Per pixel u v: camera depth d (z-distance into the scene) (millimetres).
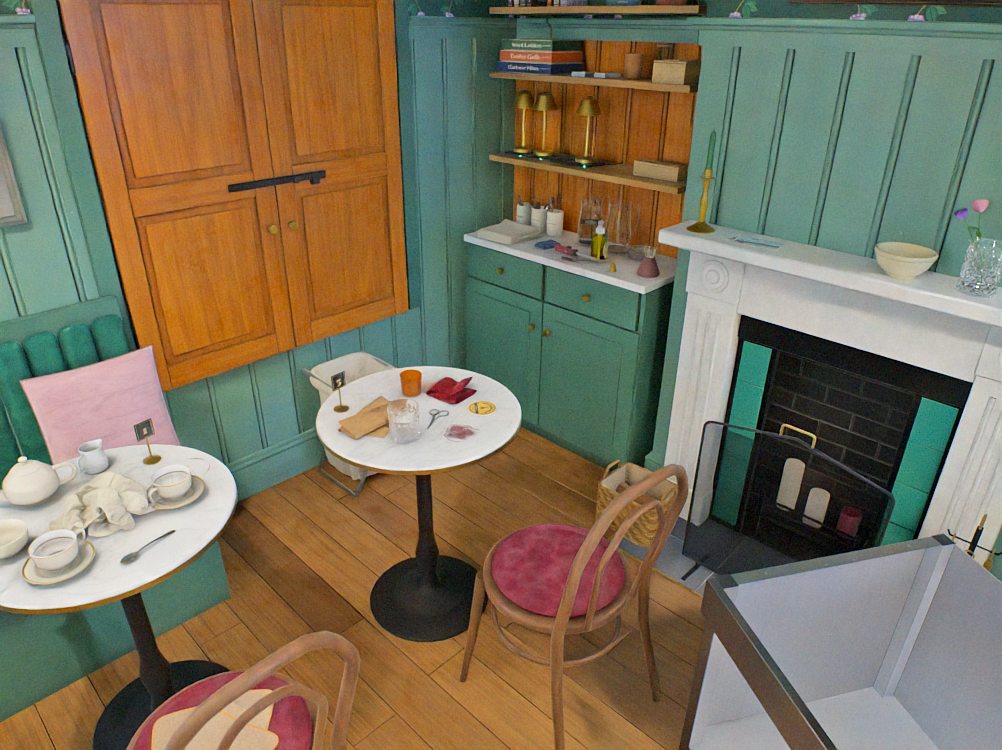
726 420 2561
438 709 1977
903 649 1779
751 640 1367
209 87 2215
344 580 2438
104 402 2091
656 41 2645
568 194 3203
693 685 1680
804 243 2162
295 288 2687
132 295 2250
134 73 2044
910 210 1918
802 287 2140
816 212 2109
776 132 2113
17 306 2056
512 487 2946
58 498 1639
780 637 1686
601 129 2965
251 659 2124
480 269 3165
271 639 2197
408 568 2461
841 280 1923
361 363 2963
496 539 2645
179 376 2460
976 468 1937
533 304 2995
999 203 1763
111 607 2041
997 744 1546
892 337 1996
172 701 1449
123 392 2121
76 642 1993
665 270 2731
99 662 2068
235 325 2558
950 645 1663
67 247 2098
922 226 1910
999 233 1784
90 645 2029
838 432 2571
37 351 2040
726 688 1728
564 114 3078
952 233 1863
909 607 1740
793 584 1606
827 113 1991
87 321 2147
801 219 2144
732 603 1457
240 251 2478
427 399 2101
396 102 2741
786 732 1267
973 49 1686
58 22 1864
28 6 1826
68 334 2093
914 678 1788
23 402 2047
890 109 1873
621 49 2775
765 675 1322
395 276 3029
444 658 2140
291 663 2114
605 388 2849
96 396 2076
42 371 2065
